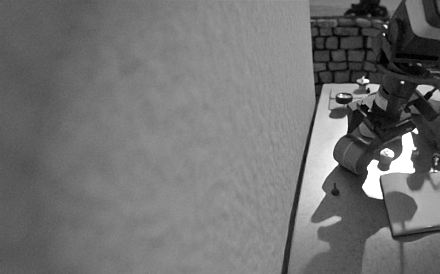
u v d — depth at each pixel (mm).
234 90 188
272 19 263
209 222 151
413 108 624
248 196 233
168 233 101
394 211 358
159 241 91
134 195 74
